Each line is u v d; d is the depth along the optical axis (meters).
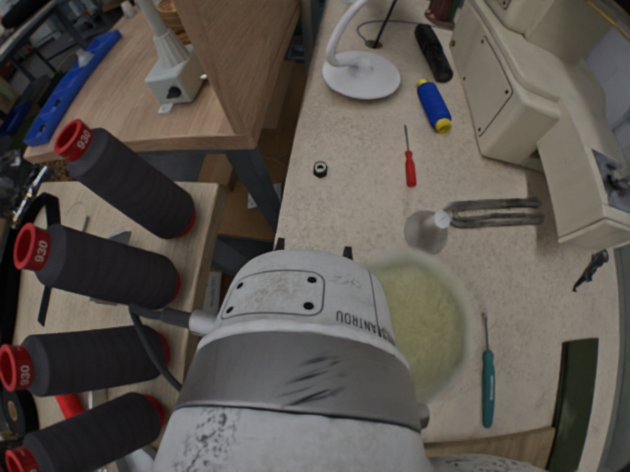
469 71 0.277
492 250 0.245
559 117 0.173
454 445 0.179
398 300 0.150
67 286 0.120
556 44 0.174
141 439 0.162
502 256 0.242
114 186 0.155
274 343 0.056
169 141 0.273
